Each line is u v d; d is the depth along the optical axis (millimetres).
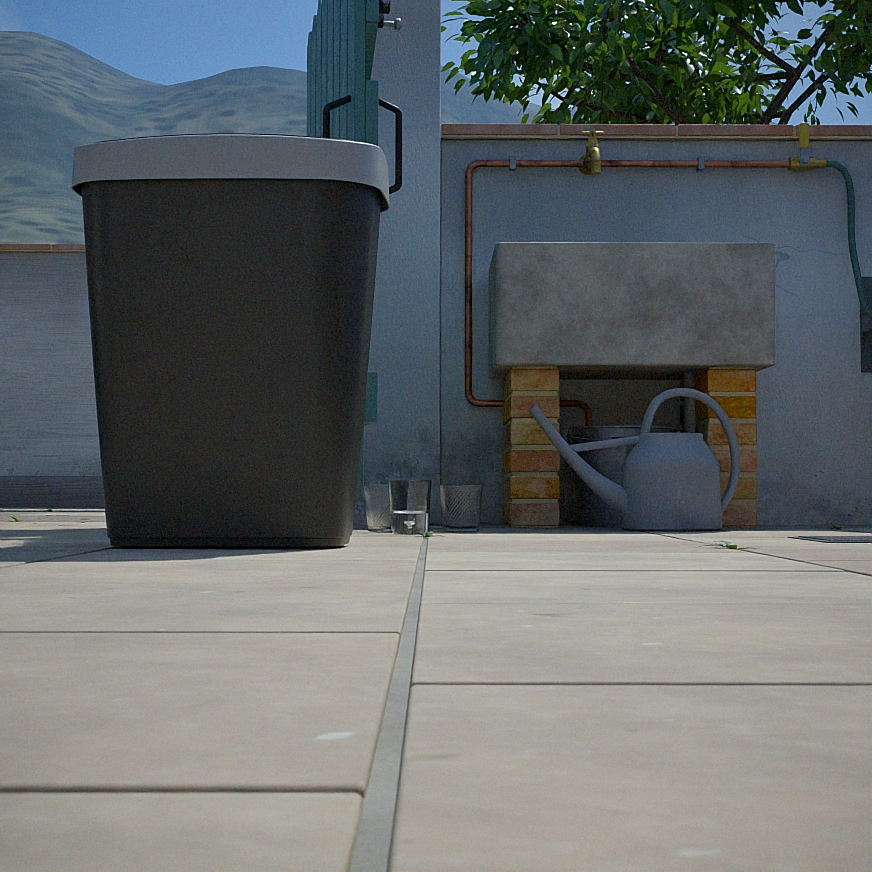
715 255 3239
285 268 2052
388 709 580
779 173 3690
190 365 2057
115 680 636
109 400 2071
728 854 334
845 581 1358
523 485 3269
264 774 425
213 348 2055
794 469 3665
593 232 3682
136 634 839
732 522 3269
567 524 3657
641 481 3054
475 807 383
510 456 3273
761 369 3349
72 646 774
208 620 927
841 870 320
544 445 3278
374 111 2640
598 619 945
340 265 2066
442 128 3669
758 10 5935
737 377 3280
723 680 641
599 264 3237
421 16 3667
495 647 774
